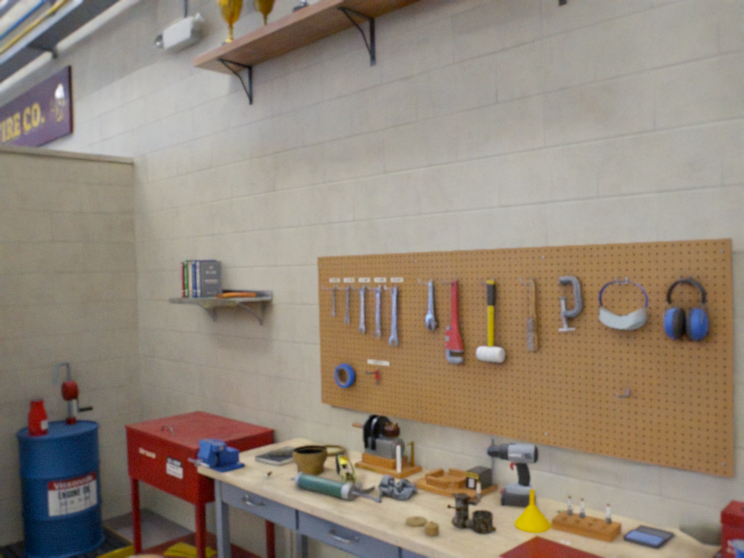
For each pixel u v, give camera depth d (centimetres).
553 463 243.3
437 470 266.6
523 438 249.1
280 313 353.6
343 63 313.1
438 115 274.8
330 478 275.5
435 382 278.0
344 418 321.5
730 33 196.0
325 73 322.2
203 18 396.2
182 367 427.5
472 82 262.3
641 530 211.3
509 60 250.1
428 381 280.6
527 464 251.0
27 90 601.8
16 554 388.1
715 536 185.8
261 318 364.7
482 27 258.0
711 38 199.9
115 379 456.4
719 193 200.3
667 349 210.6
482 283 250.2
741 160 195.5
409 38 284.1
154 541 435.6
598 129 226.6
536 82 242.5
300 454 277.8
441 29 272.0
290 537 354.9
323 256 324.3
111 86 485.9
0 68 600.3
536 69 242.3
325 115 323.2
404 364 289.8
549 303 239.6
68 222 433.1
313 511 244.2
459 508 217.5
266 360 363.8
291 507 262.3
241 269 377.2
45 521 376.1
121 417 459.4
